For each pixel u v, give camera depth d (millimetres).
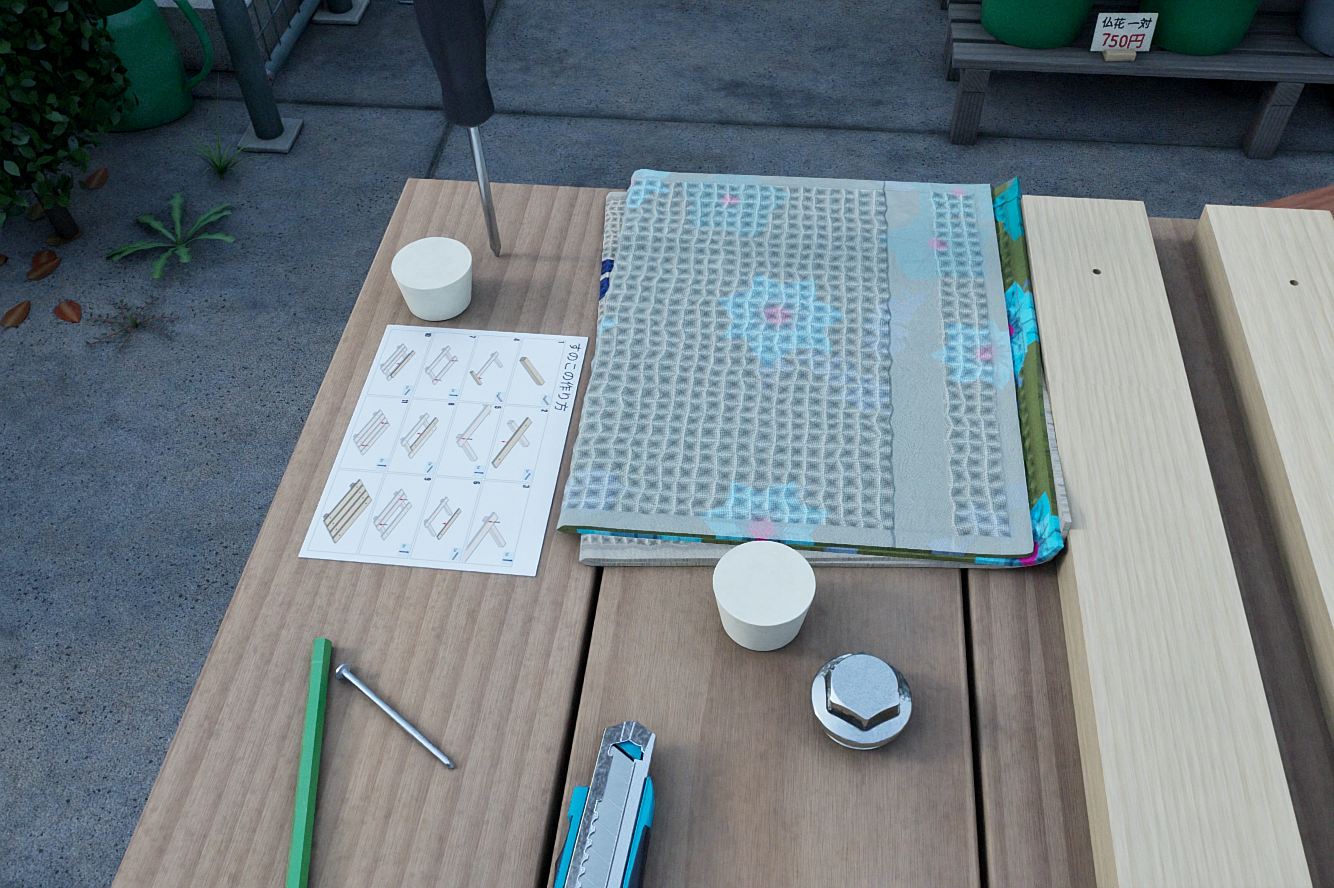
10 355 1701
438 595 502
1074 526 489
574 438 559
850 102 2080
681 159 1980
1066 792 438
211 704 470
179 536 1480
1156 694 438
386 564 513
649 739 440
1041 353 562
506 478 542
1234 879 392
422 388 581
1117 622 458
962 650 479
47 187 1645
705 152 1991
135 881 423
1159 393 537
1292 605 490
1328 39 1841
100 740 1298
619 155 1991
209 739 460
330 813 439
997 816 433
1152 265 595
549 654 482
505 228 663
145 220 1876
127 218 1905
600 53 2203
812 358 575
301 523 528
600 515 514
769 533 506
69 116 1712
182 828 436
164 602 1415
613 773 433
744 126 2039
